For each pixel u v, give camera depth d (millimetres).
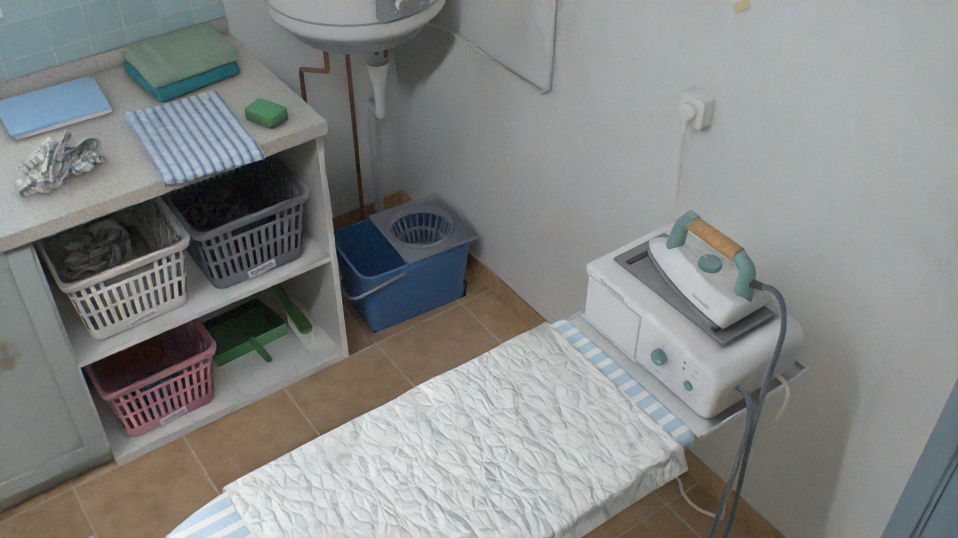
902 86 1680
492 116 2881
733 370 1684
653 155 2326
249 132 2418
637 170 2400
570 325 1912
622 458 1655
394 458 1659
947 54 1584
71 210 2177
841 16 1730
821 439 2208
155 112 2466
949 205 1692
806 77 1850
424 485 1616
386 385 2980
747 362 1699
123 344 2516
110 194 2222
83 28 2578
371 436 1696
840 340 2040
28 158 2275
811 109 1870
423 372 3021
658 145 2296
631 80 2287
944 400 1865
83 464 2707
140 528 2587
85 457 2618
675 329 1731
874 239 1862
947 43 1577
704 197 2230
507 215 3035
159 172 2270
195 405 2844
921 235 1766
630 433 1697
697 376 1698
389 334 3151
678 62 2130
